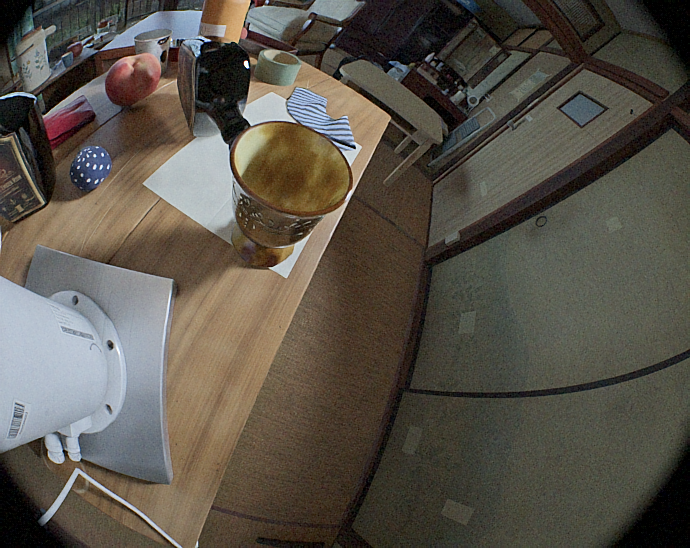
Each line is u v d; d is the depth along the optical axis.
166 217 0.190
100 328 0.106
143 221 0.176
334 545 0.489
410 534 0.374
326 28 1.202
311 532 0.509
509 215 0.910
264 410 0.715
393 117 1.178
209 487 0.113
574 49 0.446
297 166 0.189
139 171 0.186
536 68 0.979
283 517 0.513
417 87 1.770
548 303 0.587
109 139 0.169
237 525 0.413
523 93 1.099
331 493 0.651
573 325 0.453
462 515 0.324
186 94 0.179
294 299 0.230
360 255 1.205
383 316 1.134
